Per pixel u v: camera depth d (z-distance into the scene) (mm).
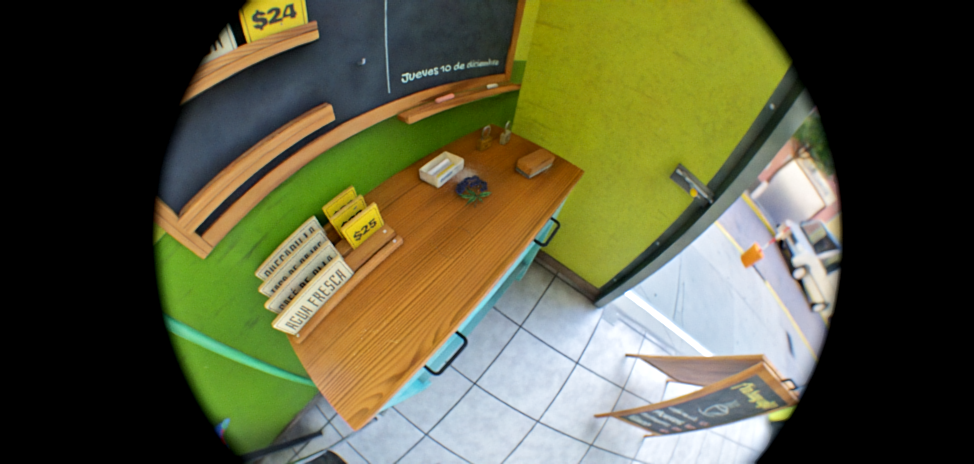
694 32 218
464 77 451
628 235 857
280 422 370
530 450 690
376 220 379
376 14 174
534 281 1277
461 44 359
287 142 185
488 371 945
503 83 570
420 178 510
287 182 257
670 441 632
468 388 877
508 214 482
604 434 737
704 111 356
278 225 274
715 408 335
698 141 429
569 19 415
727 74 229
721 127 341
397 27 223
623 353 1051
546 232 856
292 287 248
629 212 788
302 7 76
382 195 465
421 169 493
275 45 84
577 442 716
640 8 264
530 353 1026
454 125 590
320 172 318
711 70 259
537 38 527
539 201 521
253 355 257
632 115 542
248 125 127
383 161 458
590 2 332
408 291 351
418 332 314
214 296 149
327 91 216
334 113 255
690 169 505
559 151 827
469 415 790
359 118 301
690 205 571
